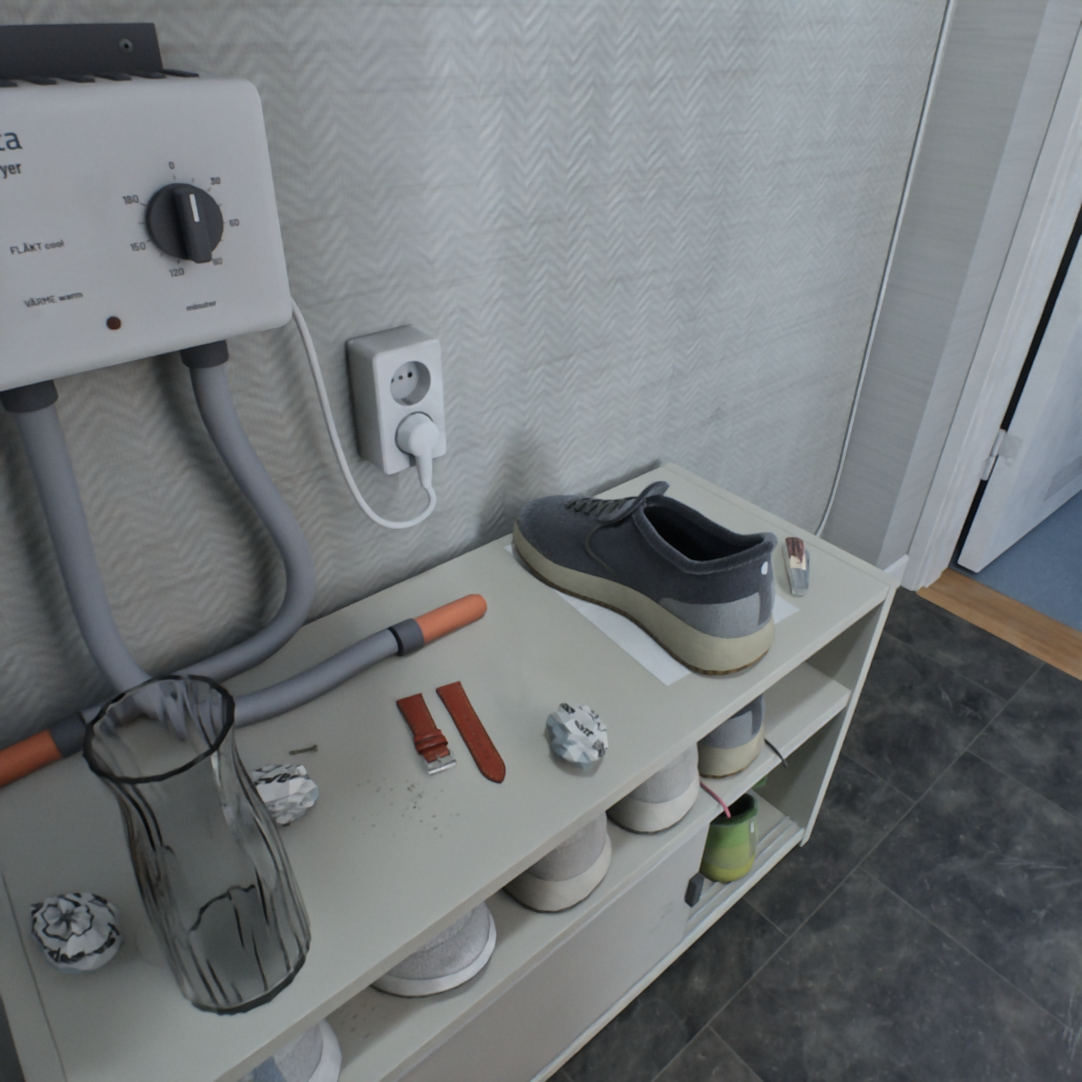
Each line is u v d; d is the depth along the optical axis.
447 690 0.660
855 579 0.807
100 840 0.538
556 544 0.757
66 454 0.500
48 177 0.400
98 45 0.452
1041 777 1.151
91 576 0.539
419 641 0.692
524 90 0.654
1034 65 0.979
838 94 0.929
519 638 0.722
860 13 0.889
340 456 0.653
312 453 0.678
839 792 1.125
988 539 1.506
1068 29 0.997
